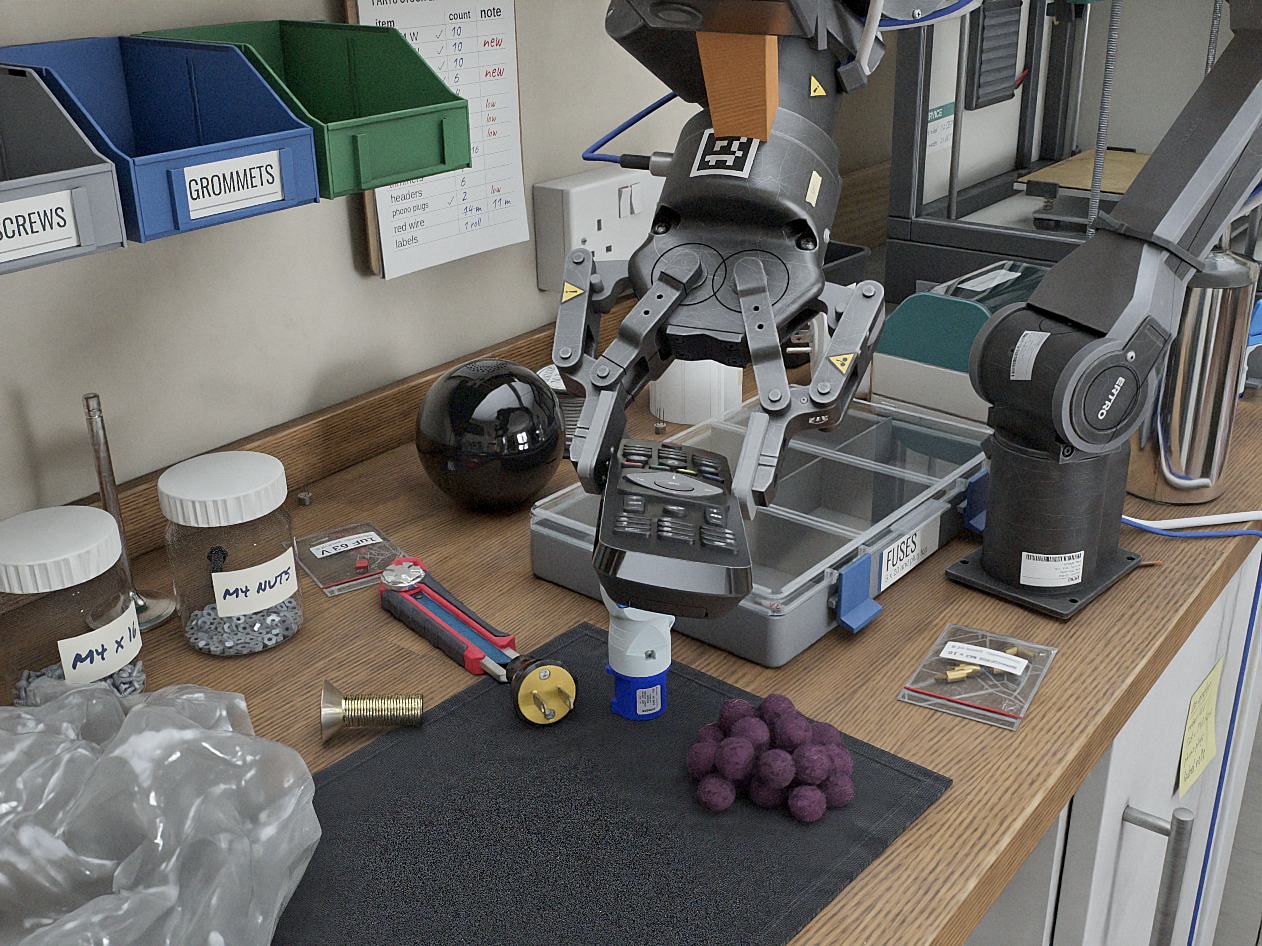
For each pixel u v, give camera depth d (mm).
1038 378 703
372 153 701
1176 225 694
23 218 557
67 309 768
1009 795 593
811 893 532
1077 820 745
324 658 712
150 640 732
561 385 950
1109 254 713
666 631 634
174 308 825
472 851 560
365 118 691
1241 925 1248
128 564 744
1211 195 694
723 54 515
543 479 863
